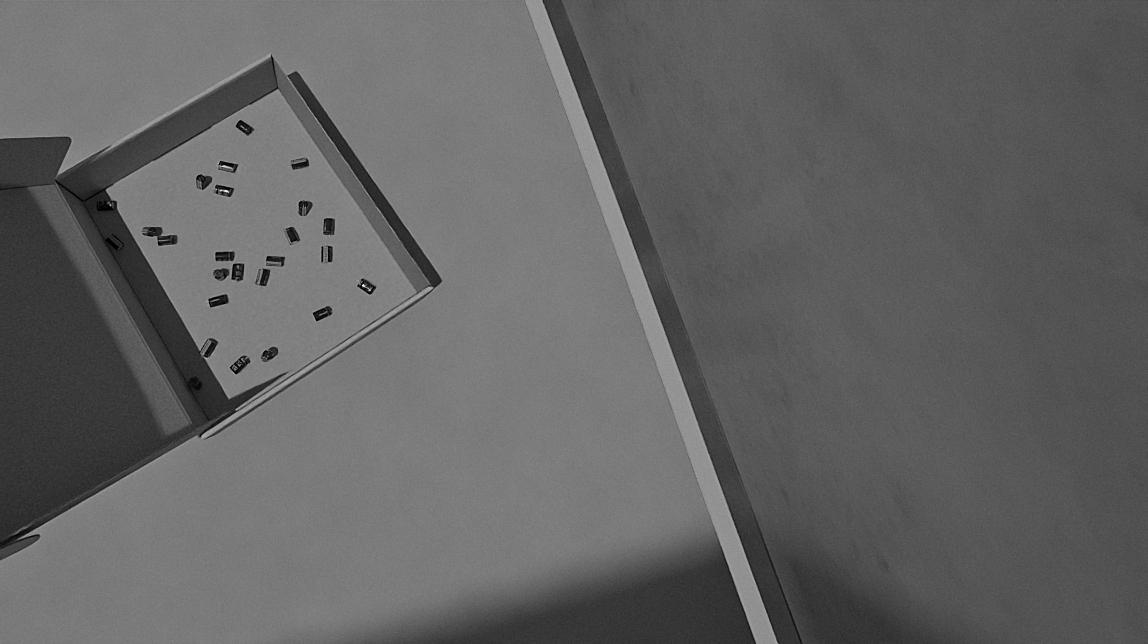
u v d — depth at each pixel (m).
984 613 0.530
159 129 0.861
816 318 0.639
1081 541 0.443
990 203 0.453
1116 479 0.414
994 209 0.451
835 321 0.616
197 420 0.779
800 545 0.743
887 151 0.521
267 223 0.906
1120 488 0.412
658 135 0.834
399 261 0.879
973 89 0.446
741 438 0.808
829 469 0.669
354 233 0.905
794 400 0.697
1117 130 0.373
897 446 0.578
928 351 0.527
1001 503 0.495
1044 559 0.471
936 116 0.476
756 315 0.727
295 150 0.934
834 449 0.655
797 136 0.609
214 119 0.929
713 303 0.801
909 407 0.557
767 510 0.789
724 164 0.721
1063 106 0.397
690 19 0.719
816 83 0.574
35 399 0.638
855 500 0.643
